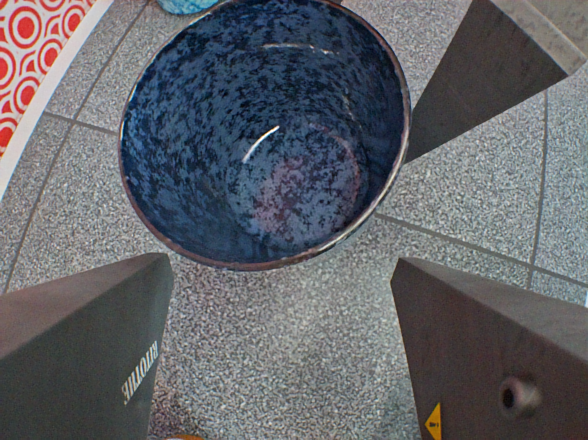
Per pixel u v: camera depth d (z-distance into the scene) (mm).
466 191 287
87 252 271
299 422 242
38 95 311
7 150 296
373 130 149
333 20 117
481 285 68
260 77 157
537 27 59
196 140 157
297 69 153
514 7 60
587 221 282
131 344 68
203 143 162
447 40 326
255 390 248
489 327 54
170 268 100
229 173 187
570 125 306
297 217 182
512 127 303
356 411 245
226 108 164
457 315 65
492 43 70
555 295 265
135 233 275
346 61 133
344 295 266
